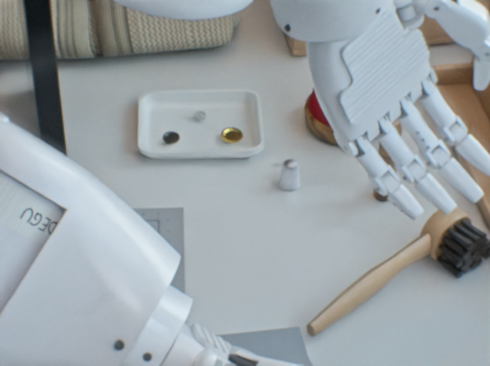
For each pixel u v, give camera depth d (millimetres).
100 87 1070
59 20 1075
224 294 875
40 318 449
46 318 449
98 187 466
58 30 1070
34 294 448
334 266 900
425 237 884
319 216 943
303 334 847
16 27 1065
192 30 1084
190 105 1048
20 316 447
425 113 1050
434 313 865
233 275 891
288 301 871
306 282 886
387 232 930
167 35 1082
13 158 440
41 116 912
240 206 950
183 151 981
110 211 462
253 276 890
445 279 892
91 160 991
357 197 962
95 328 450
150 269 459
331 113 732
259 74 1091
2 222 444
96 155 996
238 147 1006
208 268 896
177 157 988
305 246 916
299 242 920
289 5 671
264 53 1117
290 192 965
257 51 1120
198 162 992
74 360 450
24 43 1006
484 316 864
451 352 836
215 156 989
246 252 910
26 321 448
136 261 458
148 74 1087
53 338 450
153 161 992
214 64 1102
